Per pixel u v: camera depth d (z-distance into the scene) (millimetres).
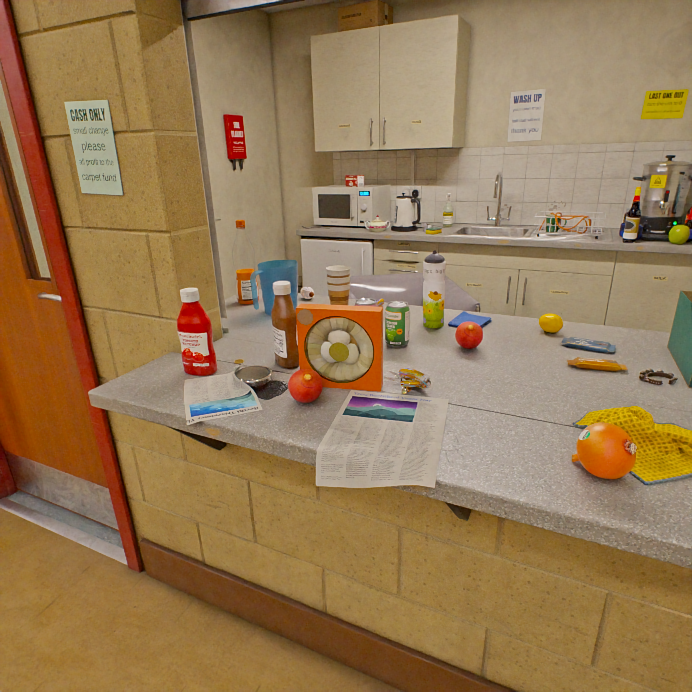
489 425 907
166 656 1455
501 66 3092
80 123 1165
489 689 1193
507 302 2965
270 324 1493
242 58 3428
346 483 807
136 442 1520
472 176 3385
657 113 2833
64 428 1851
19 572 1770
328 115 3360
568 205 3190
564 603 1038
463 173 3404
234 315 1589
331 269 1593
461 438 868
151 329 1310
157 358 1340
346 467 815
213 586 1572
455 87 2972
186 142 1175
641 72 2803
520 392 1028
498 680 1198
